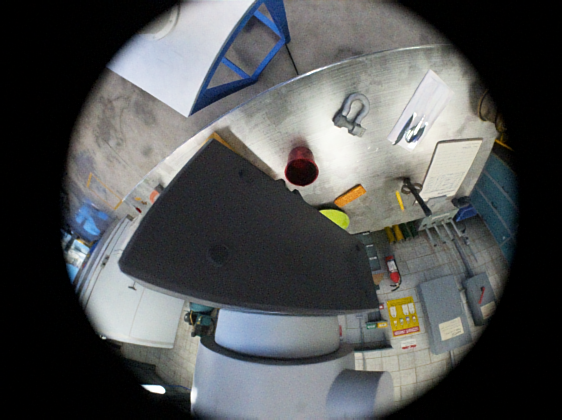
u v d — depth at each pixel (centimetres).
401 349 119.6
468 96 21.5
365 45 66.6
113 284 166.2
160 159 137.7
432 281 140.1
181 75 24.5
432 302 126.1
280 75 86.5
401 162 40.9
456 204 48.8
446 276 134.0
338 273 7.1
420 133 32.3
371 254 156.3
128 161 135.9
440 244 171.8
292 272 5.1
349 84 27.0
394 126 32.9
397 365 109.2
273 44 71.0
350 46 68.7
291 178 40.1
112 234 203.3
